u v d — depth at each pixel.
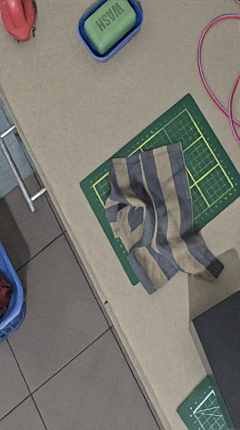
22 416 1.705
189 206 0.918
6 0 0.954
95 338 1.743
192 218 0.917
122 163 0.945
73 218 0.937
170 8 1.015
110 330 1.745
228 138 0.949
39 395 1.716
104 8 0.980
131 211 0.921
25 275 1.807
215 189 0.927
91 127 0.973
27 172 1.856
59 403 1.706
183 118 0.961
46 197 1.865
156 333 0.882
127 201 0.885
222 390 0.764
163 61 0.991
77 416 1.693
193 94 0.972
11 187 1.862
